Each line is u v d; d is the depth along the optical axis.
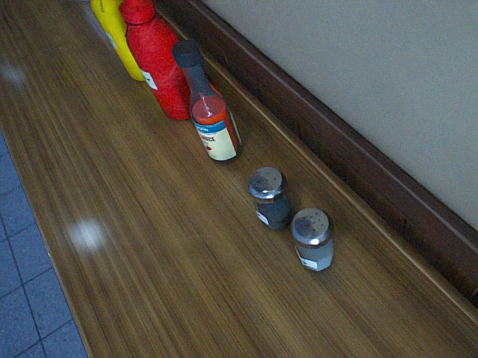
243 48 0.465
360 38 0.290
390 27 0.257
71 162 0.527
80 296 0.414
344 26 0.298
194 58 0.388
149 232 0.456
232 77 0.547
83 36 0.706
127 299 0.409
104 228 0.462
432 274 0.363
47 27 0.730
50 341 1.391
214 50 0.612
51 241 0.455
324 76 0.368
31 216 1.716
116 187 0.498
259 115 0.513
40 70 0.653
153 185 0.497
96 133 0.558
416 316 0.384
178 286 0.415
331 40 0.324
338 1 0.287
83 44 0.691
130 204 0.481
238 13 0.452
